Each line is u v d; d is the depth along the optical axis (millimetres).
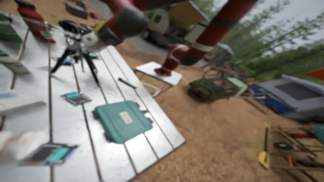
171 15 3590
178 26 4168
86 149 247
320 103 3410
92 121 303
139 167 264
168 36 4177
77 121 286
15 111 239
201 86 1762
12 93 241
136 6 330
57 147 219
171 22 3736
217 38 387
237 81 1708
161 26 3726
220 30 354
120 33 317
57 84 349
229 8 294
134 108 342
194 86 1876
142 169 263
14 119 234
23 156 198
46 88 322
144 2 321
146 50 3230
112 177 228
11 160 174
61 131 253
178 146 361
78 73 431
